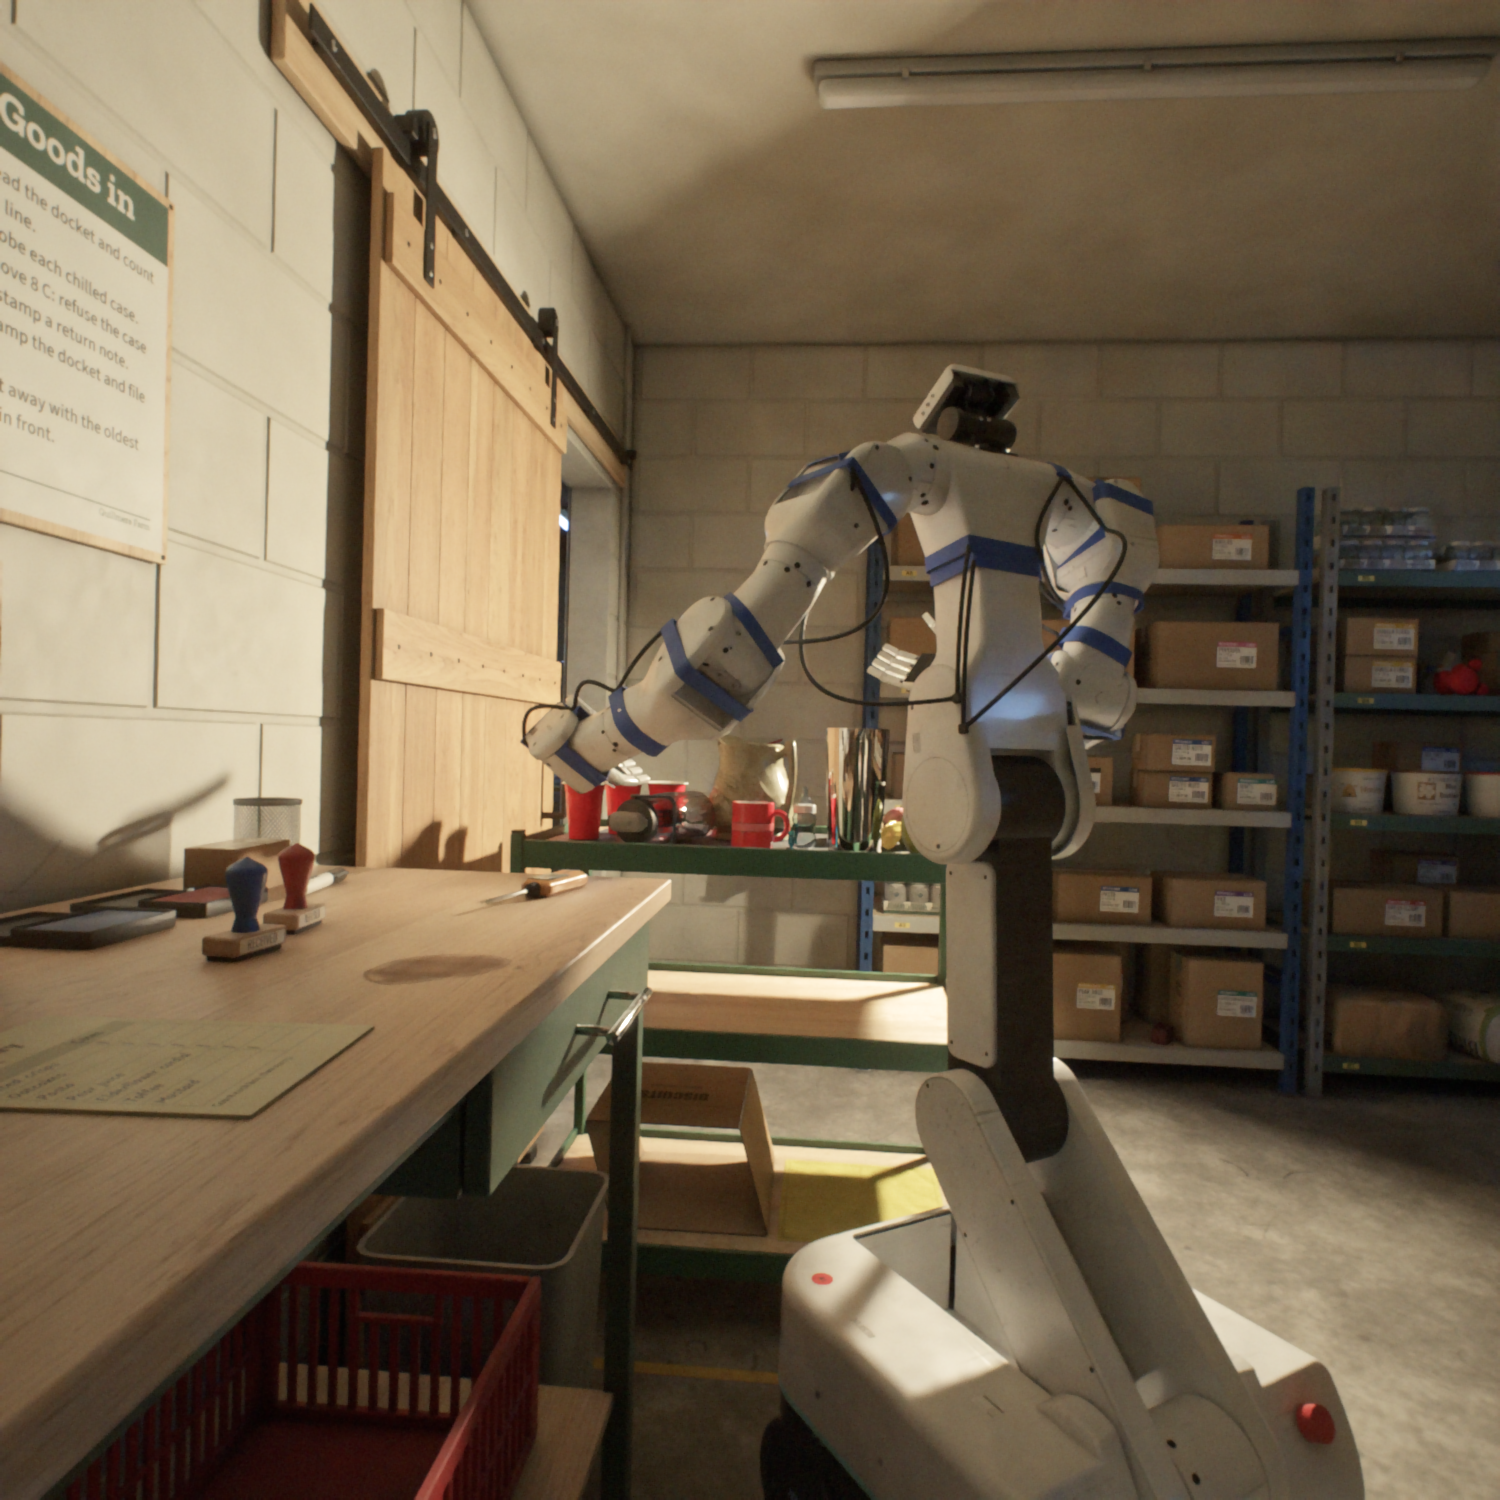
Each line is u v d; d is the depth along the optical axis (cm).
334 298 159.0
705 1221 191.0
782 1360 131.2
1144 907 327.2
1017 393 139.1
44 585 102.3
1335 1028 322.4
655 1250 178.3
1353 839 366.6
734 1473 146.8
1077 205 281.6
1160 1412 107.9
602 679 357.1
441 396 187.8
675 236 304.8
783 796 204.9
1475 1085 333.2
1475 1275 209.4
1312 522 317.6
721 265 322.5
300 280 149.5
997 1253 118.2
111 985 69.8
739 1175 211.9
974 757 122.7
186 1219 36.8
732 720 124.4
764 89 235.4
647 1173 211.6
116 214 109.5
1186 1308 113.9
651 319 365.2
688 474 387.8
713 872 177.1
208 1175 40.5
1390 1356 180.1
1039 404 376.1
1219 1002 324.1
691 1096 202.6
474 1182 68.0
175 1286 32.5
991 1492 96.4
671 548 388.5
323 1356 162.9
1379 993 328.5
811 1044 175.7
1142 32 213.5
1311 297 333.8
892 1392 110.6
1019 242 302.9
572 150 261.8
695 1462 148.8
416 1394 119.3
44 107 99.3
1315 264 311.4
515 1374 110.7
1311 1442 110.9
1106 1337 107.5
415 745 180.4
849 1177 212.9
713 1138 230.6
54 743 104.1
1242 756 364.1
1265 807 323.8
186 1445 116.3
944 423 136.2
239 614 135.9
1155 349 371.9
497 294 226.2
